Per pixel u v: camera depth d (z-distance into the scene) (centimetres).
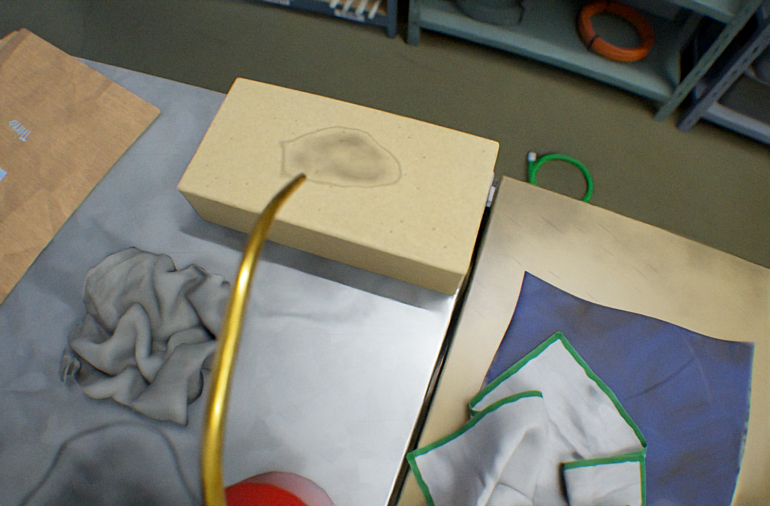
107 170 41.1
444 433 33.0
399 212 32.7
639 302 36.3
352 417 33.5
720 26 140.1
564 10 146.0
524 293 36.6
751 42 104.9
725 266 37.3
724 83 128.3
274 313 36.3
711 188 135.1
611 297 36.5
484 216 49.1
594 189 134.9
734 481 30.8
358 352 35.2
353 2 149.6
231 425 33.3
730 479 30.9
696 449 31.9
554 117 144.2
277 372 34.7
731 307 35.9
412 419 33.4
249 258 16.9
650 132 142.5
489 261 37.7
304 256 38.0
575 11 145.9
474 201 33.0
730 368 34.0
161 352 34.2
